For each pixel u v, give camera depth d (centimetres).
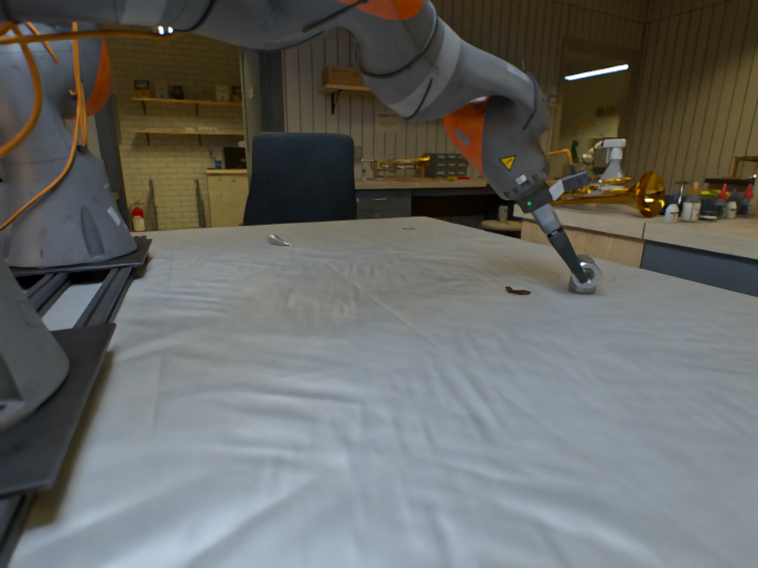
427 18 50.9
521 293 73.2
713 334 56.5
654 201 109.1
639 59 415.2
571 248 68.2
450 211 367.8
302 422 37.1
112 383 43.1
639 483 29.9
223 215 550.1
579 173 68.8
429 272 87.7
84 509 27.3
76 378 36.9
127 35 39.8
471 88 58.3
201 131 537.7
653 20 400.9
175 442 34.2
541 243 130.2
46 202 74.7
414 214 353.6
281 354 50.1
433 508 27.9
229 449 33.4
